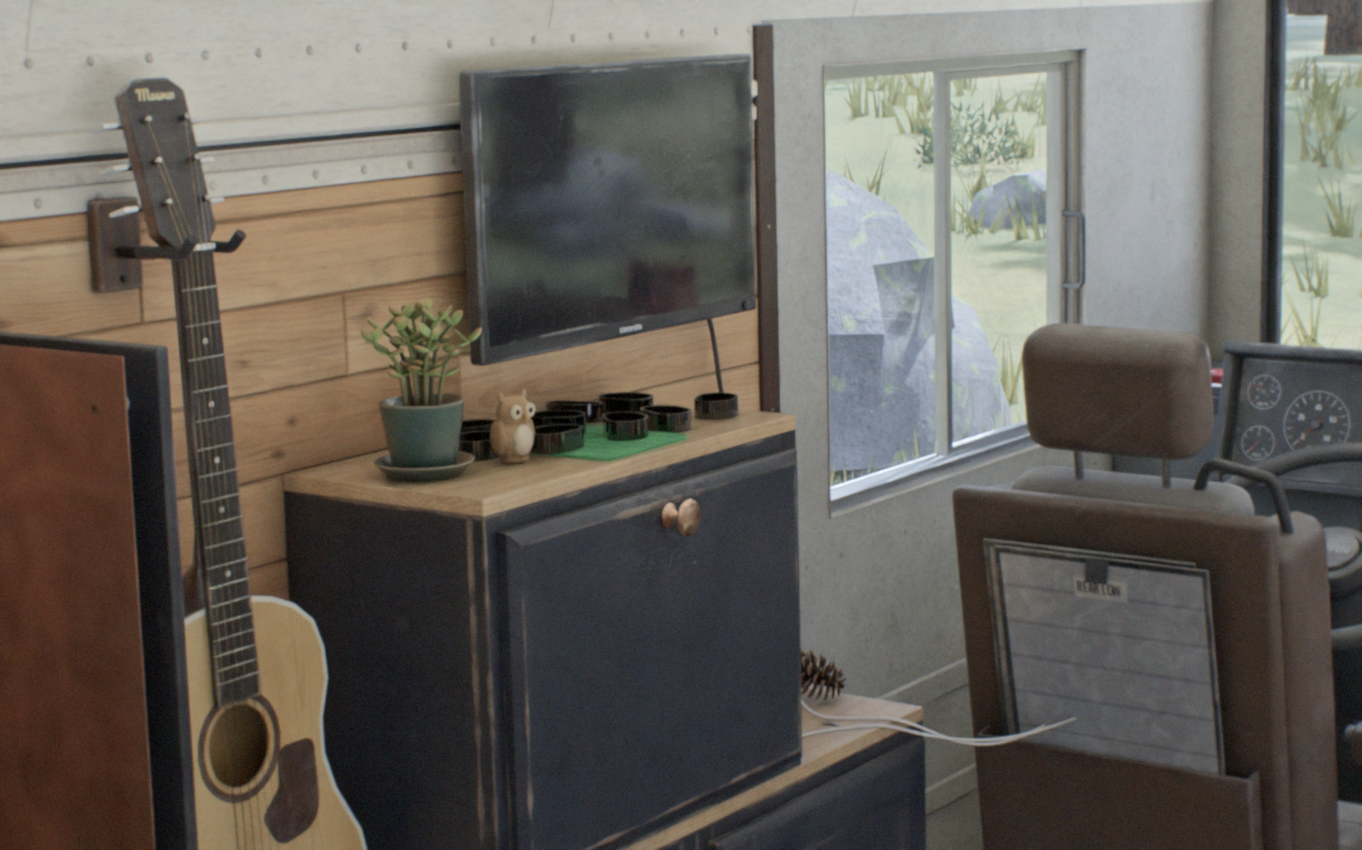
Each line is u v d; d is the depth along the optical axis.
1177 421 3.006
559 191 2.866
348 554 2.595
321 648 2.509
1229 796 3.066
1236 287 4.501
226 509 2.389
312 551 2.626
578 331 2.917
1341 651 3.784
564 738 2.579
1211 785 3.076
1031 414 3.124
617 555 2.628
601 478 2.627
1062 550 3.106
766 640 2.875
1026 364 3.106
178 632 2.127
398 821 2.612
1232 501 3.038
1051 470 3.197
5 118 2.306
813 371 3.469
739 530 2.811
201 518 2.365
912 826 3.189
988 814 3.294
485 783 2.530
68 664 2.165
